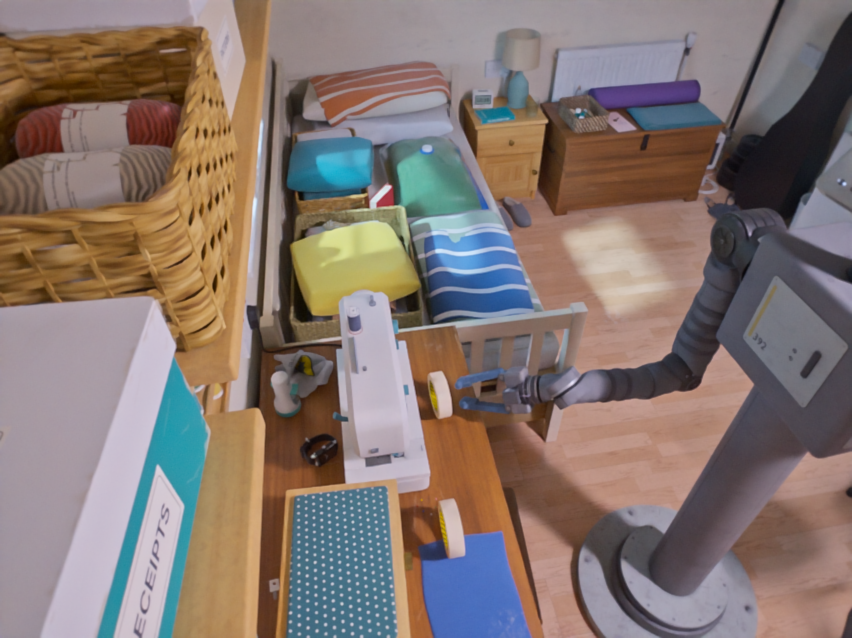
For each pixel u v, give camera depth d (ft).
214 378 1.322
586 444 7.371
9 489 0.682
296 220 7.012
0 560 0.621
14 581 0.605
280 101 8.753
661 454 7.258
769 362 3.501
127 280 1.163
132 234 1.087
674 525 5.166
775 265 3.331
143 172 1.449
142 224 1.084
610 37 10.590
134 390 0.817
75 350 0.840
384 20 9.743
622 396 4.247
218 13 2.126
